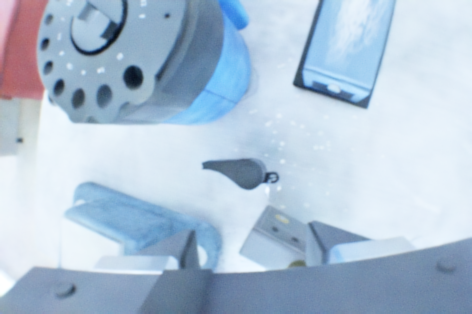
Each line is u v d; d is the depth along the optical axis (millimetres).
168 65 109
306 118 219
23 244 1627
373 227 211
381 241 79
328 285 56
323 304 50
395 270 57
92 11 109
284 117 223
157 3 105
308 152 221
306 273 61
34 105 1481
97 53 120
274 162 228
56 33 122
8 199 1634
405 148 200
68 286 56
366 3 148
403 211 203
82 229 191
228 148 238
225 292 57
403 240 77
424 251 61
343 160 214
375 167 207
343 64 157
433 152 193
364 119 207
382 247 76
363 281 55
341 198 216
